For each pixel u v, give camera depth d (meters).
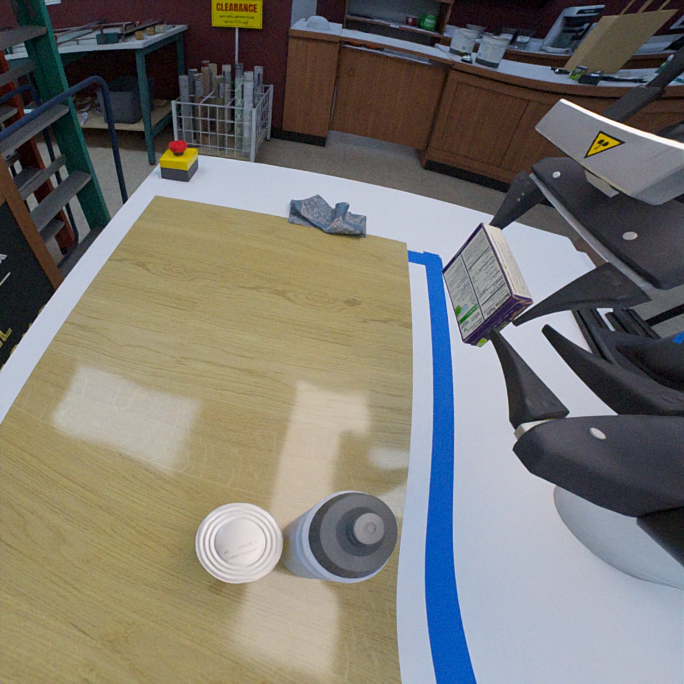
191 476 0.407
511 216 0.279
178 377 0.502
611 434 0.143
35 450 0.418
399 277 0.630
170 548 0.345
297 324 0.563
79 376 0.499
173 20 2.389
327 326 0.560
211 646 0.276
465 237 0.715
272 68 2.483
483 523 0.341
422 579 0.308
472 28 3.024
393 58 2.164
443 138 2.387
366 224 0.736
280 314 0.577
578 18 2.672
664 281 0.172
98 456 0.420
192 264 0.654
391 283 0.620
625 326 0.513
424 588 0.302
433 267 0.649
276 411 0.466
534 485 0.364
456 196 2.385
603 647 0.279
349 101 2.512
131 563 0.330
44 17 0.931
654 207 0.179
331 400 0.475
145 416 0.461
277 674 0.262
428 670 0.264
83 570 0.321
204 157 0.923
